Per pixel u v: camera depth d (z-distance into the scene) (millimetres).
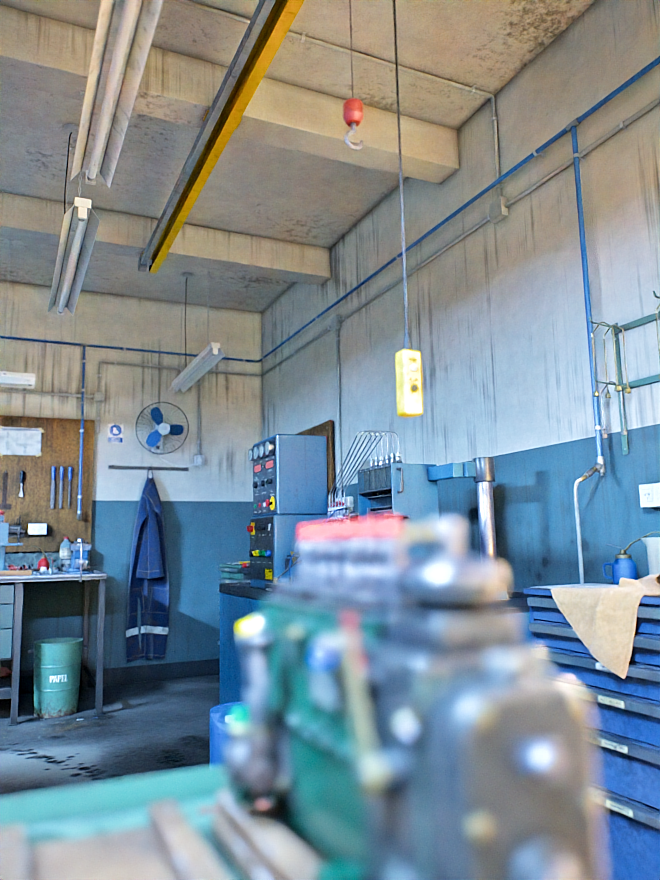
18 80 2875
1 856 562
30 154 3802
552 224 2968
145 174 4030
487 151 3410
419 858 418
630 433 2545
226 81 2785
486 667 451
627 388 2489
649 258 2503
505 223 3257
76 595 5445
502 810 393
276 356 6035
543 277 3005
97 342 5800
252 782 592
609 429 2635
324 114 3319
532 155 3026
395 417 4111
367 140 3402
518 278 3155
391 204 4274
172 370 6032
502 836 390
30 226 4228
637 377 2527
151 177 4064
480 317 3401
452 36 2981
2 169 3946
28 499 5371
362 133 3396
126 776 3255
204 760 3476
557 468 2876
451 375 3604
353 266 4722
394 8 1852
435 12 2844
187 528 5885
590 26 2819
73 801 745
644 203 2534
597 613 1972
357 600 554
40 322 5634
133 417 5833
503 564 3160
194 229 4670
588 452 2725
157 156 3847
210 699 4868
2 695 4364
